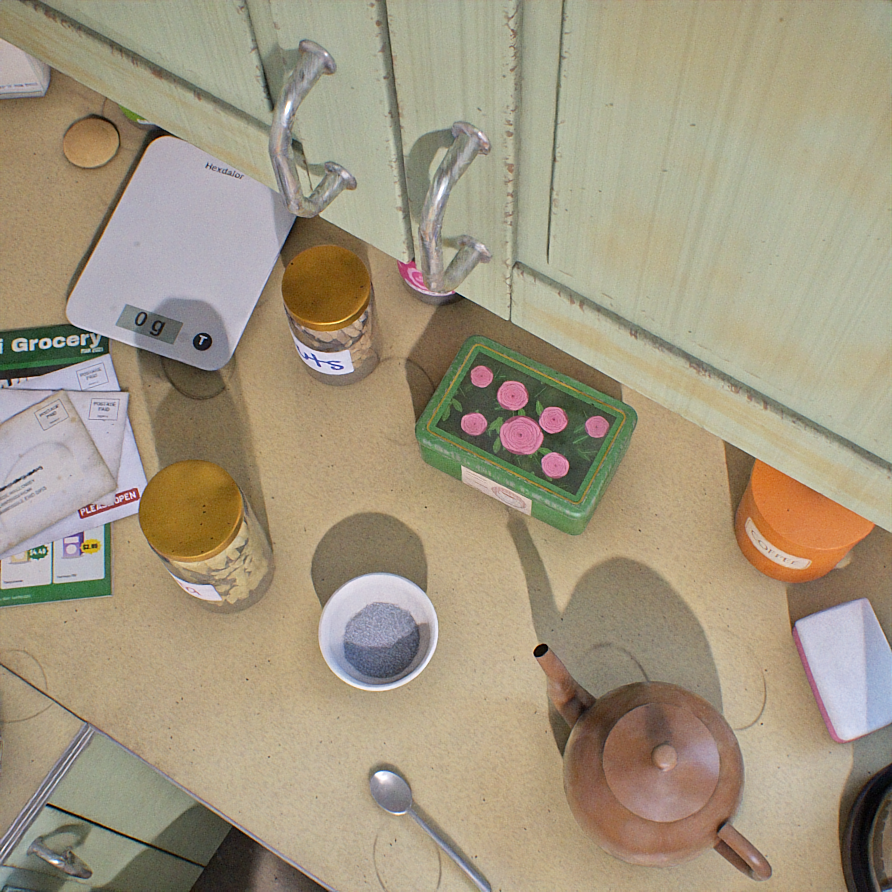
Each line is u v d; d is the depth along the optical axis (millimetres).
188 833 1722
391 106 617
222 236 1338
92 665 1208
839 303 544
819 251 522
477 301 736
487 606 1217
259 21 628
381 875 1138
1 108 1420
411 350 1308
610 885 1130
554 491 1183
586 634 1206
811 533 1112
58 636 1218
